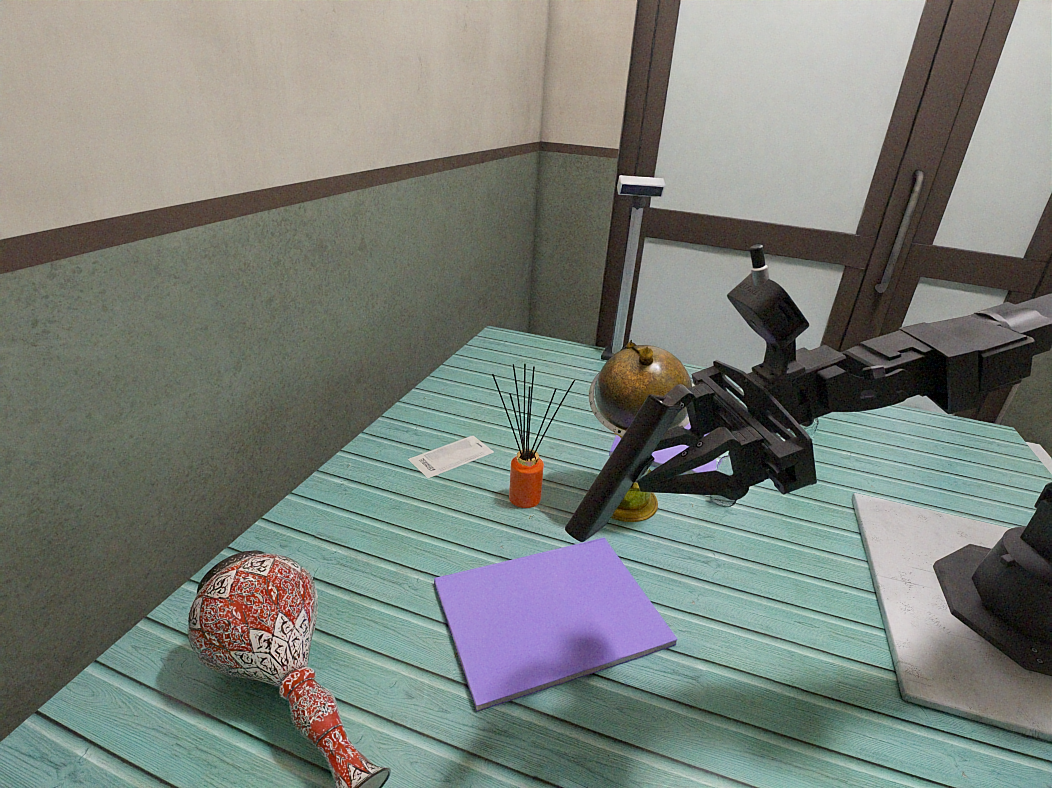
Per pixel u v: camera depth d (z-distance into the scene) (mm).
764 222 1847
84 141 551
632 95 1799
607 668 587
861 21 1555
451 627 607
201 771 468
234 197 747
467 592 652
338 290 1011
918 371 431
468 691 554
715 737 527
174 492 750
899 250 1699
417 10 1060
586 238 2014
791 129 1724
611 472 403
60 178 537
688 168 1864
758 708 556
